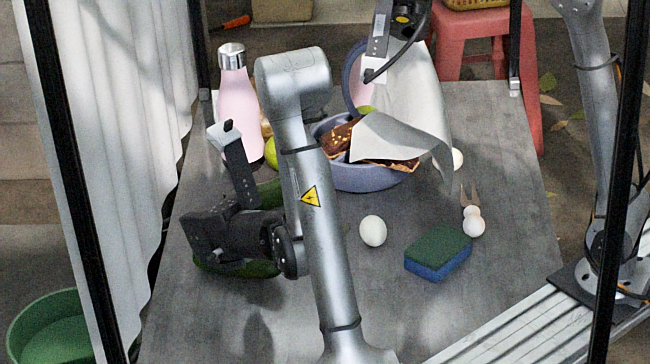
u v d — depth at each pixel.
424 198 1.750
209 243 1.458
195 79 2.060
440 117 1.609
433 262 1.561
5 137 3.084
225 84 1.751
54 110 1.101
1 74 2.963
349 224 1.700
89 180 1.318
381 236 1.628
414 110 1.604
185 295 1.580
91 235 1.190
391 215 1.716
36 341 2.319
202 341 1.495
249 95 1.763
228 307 1.553
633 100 1.076
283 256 1.247
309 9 3.904
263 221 1.339
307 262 1.250
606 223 1.177
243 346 1.482
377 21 1.433
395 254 1.633
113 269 1.418
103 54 1.367
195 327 1.520
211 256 1.437
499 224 1.680
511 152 1.847
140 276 1.540
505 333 1.414
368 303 1.543
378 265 1.614
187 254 1.662
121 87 1.493
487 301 1.530
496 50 3.266
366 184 1.757
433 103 1.603
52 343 2.358
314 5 4.047
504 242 1.641
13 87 2.986
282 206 1.754
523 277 1.569
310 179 1.148
